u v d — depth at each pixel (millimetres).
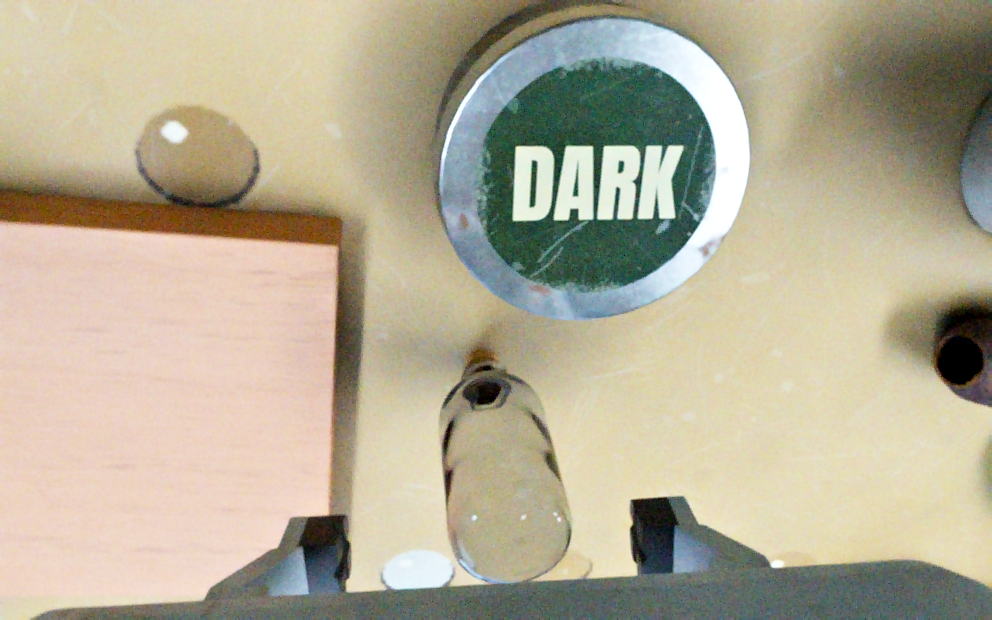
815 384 360
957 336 348
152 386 288
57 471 301
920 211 321
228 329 280
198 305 274
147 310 272
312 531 203
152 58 255
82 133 264
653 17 233
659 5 267
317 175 281
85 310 269
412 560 382
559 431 354
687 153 247
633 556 215
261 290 274
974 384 325
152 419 295
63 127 262
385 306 311
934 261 335
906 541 423
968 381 354
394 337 319
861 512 407
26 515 309
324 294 278
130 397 289
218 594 177
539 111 234
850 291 337
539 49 225
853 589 159
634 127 240
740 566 180
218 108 265
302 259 270
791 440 375
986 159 297
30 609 366
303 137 274
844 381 361
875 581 161
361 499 359
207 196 280
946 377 345
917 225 324
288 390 296
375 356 322
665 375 346
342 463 347
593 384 343
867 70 288
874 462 390
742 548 187
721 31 274
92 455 299
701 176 251
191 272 268
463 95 230
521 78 229
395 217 293
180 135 268
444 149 237
